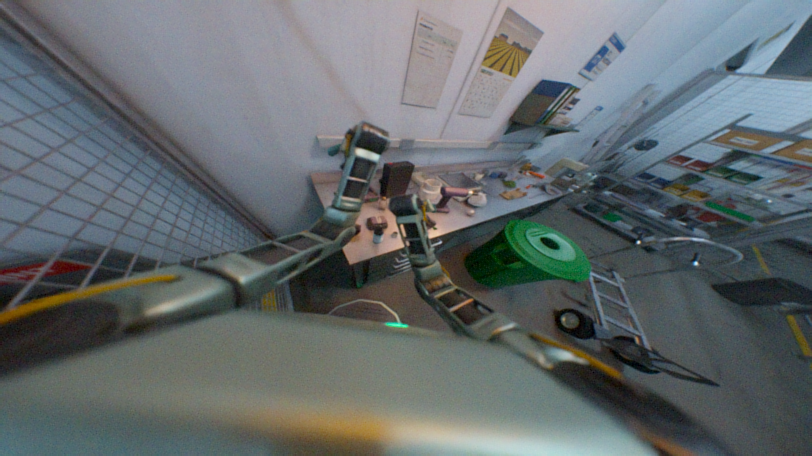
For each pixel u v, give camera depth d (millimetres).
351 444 62
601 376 148
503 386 93
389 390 80
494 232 2103
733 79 2600
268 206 914
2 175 450
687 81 1892
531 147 1543
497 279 1290
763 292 1772
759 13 1321
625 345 987
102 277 794
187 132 529
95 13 329
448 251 1718
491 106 969
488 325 240
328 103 622
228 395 68
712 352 1404
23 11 297
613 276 1557
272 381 75
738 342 1528
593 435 78
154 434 57
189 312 144
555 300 1508
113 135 471
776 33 1790
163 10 354
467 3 546
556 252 1021
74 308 116
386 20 503
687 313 1678
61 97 390
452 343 118
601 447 74
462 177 1146
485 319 257
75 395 60
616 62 1105
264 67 481
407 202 347
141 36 368
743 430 1041
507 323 239
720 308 1818
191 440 57
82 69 355
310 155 766
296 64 502
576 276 941
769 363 1424
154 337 84
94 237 678
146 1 339
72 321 108
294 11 422
